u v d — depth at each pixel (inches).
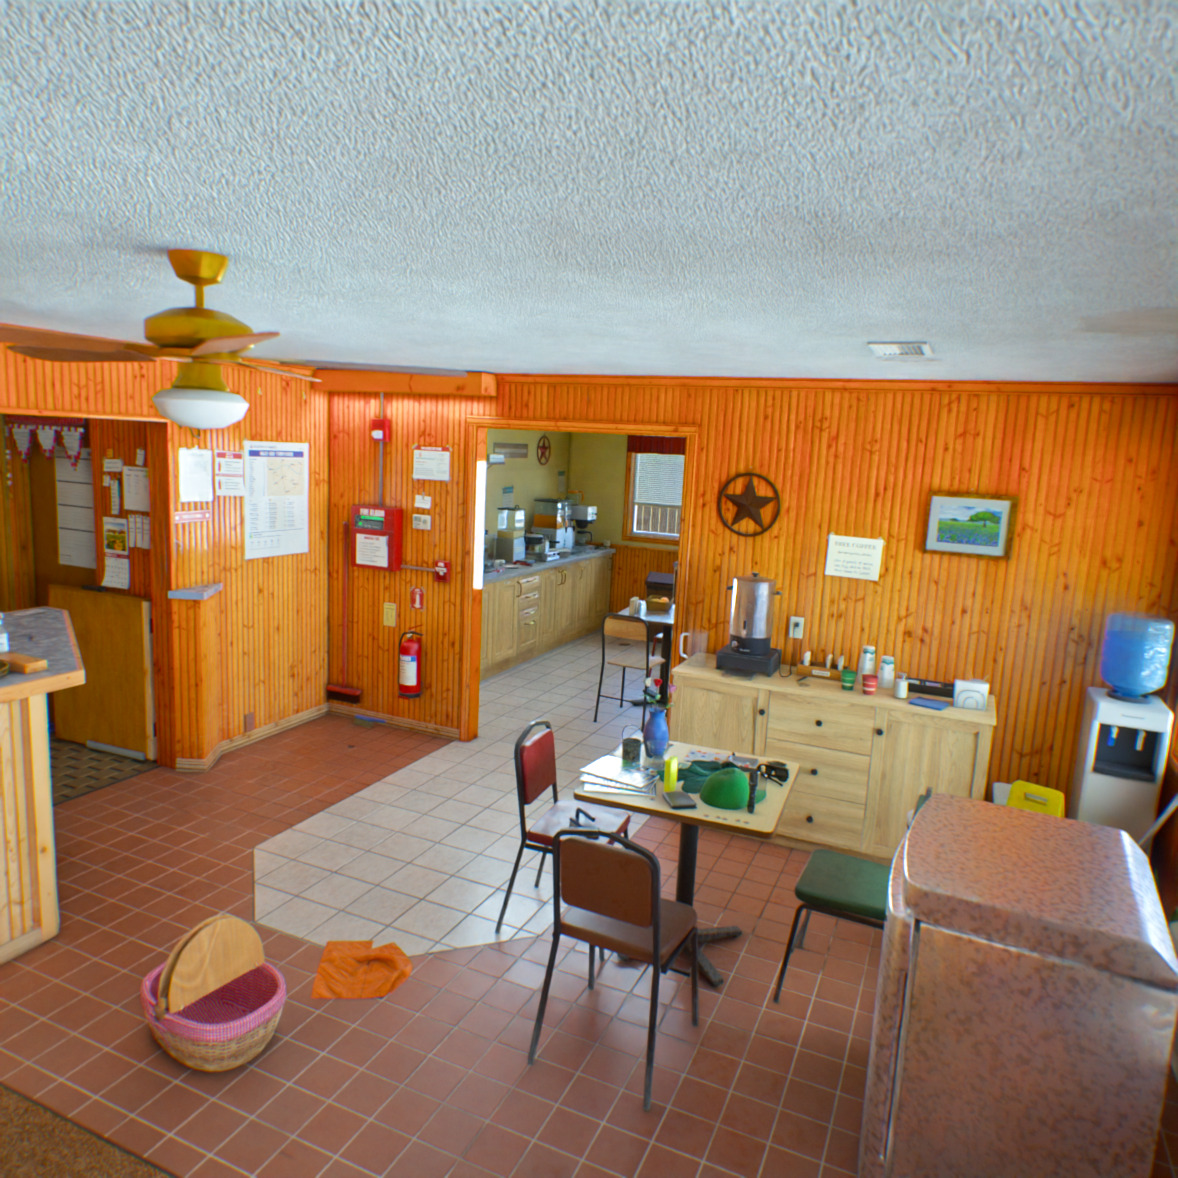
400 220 66.05
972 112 40.37
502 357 173.18
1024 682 175.86
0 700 122.18
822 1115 107.73
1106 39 32.92
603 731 248.29
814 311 98.48
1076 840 99.89
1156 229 58.42
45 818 133.10
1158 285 75.97
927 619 182.00
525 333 132.14
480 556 228.79
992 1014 85.14
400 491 232.76
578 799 129.39
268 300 111.34
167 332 79.97
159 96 43.41
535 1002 126.75
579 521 363.05
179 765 204.08
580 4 32.21
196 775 202.48
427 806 192.05
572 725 252.19
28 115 47.14
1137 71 35.44
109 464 206.35
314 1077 109.80
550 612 329.58
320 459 238.26
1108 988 80.15
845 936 148.32
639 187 54.57
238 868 160.86
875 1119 92.19
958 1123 87.92
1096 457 165.91
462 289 95.48
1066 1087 82.83
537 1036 114.14
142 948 134.87
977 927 85.35
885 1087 91.01
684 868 139.19
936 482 178.02
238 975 116.69
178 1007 109.45
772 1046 119.86
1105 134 42.26
